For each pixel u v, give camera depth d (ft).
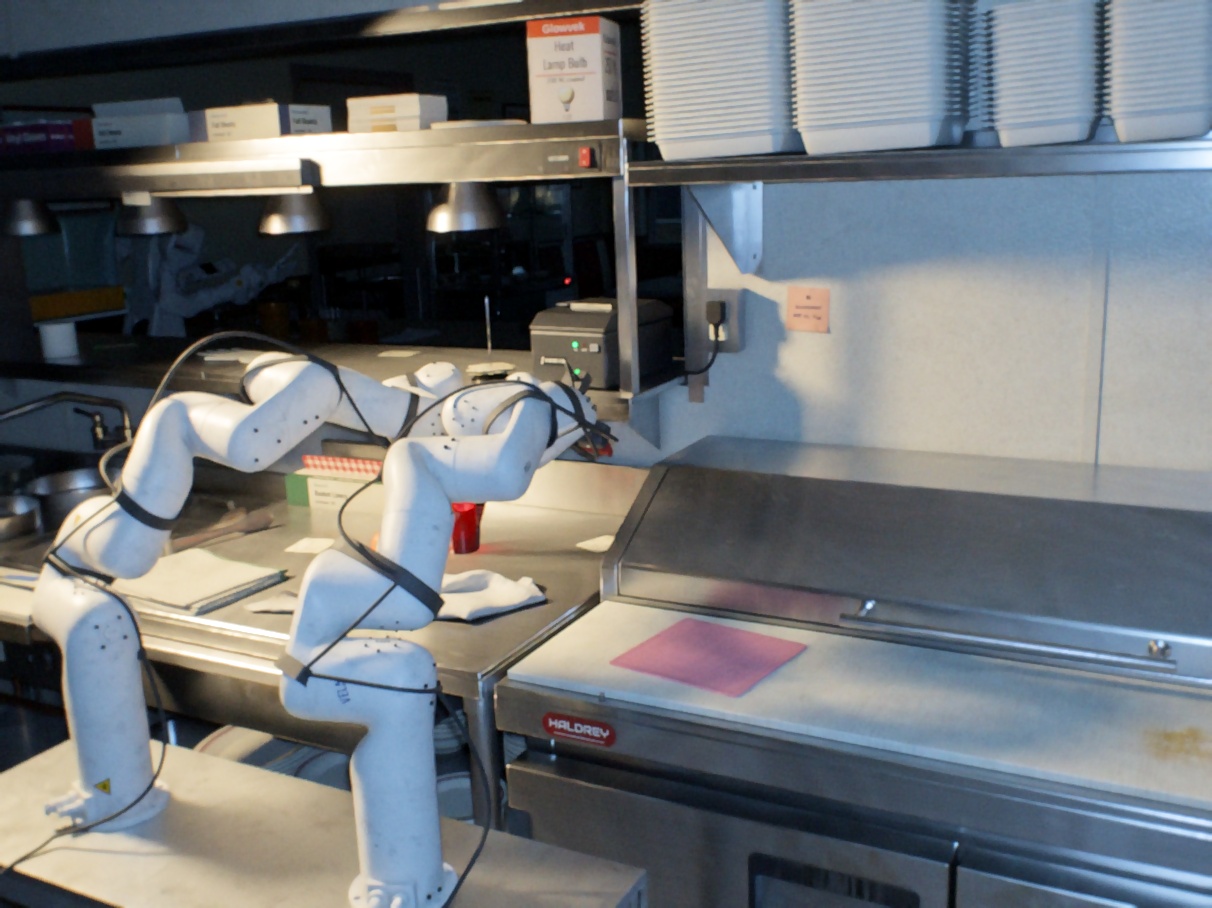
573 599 6.197
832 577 5.655
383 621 4.477
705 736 4.863
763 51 5.821
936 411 6.710
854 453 6.676
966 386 6.603
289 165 7.295
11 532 8.184
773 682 5.125
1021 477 6.057
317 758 7.024
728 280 7.104
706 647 5.497
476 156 6.794
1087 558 5.357
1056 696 4.894
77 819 5.180
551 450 6.001
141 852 4.966
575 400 5.786
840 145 5.789
